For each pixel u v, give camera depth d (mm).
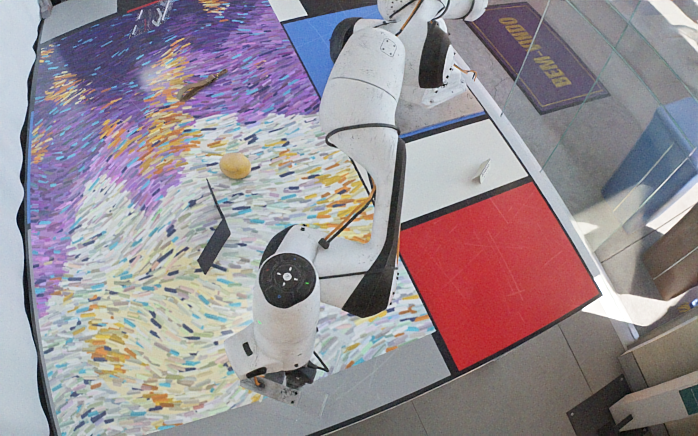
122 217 1018
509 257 1032
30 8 1311
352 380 879
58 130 1138
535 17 2652
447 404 1518
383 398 864
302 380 704
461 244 1041
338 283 607
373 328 934
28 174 1060
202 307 930
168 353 873
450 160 1155
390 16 745
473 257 1027
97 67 1267
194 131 1153
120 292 928
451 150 1171
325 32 1371
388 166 638
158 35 1344
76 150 1106
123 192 1052
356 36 663
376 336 926
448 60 730
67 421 767
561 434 1461
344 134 640
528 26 2591
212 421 814
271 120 1183
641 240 1893
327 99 649
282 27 1375
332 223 1047
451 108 1231
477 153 1172
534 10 2696
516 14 2643
